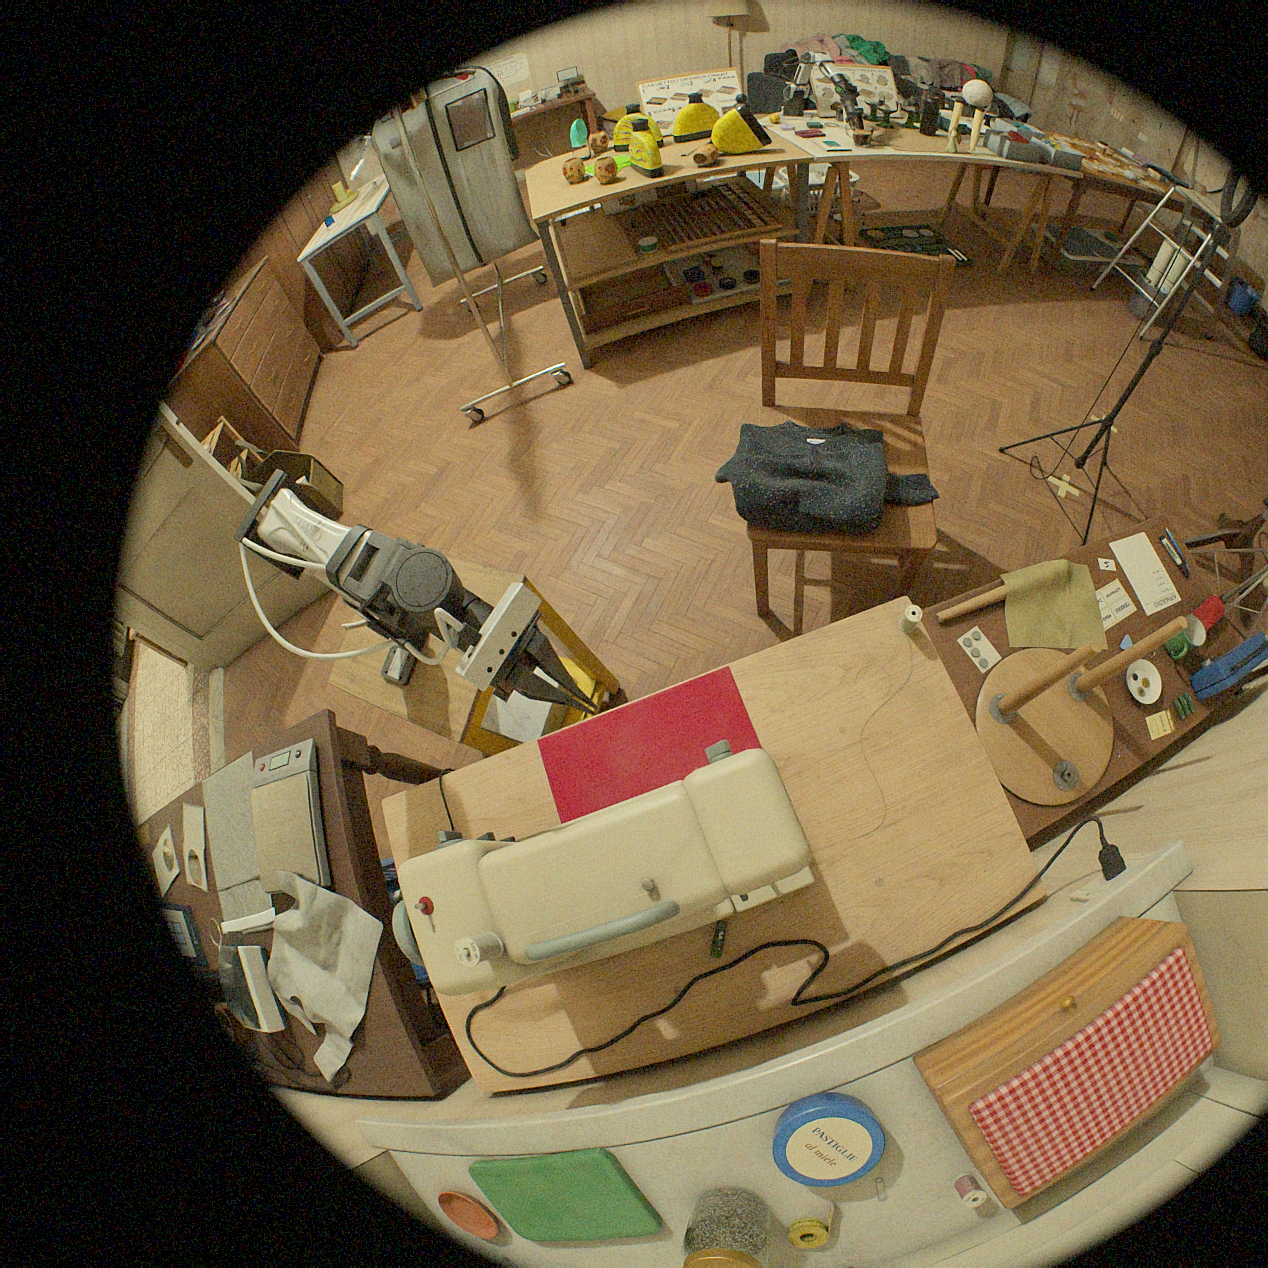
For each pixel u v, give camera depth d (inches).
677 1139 15.07
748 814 17.09
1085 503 69.39
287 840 24.64
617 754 28.77
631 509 68.01
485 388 76.95
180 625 46.31
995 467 70.88
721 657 61.48
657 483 69.37
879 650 30.85
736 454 46.96
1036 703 42.05
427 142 41.91
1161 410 77.50
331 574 16.34
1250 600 64.98
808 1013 24.40
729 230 66.56
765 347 44.96
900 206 98.52
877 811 27.92
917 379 47.02
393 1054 21.87
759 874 16.53
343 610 63.59
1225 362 86.21
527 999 24.13
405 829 26.99
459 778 28.15
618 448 71.48
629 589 64.23
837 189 88.97
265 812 25.10
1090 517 63.62
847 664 30.57
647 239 64.02
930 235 92.41
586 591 64.16
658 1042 23.68
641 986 24.73
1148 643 31.97
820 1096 15.53
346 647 33.23
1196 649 44.47
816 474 45.16
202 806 26.01
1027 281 88.82
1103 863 23.61
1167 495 70.73
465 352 80.85
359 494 70.50
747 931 25.85
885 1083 16.00
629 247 64.57
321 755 28.21
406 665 32.40
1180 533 68.40
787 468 45.03
